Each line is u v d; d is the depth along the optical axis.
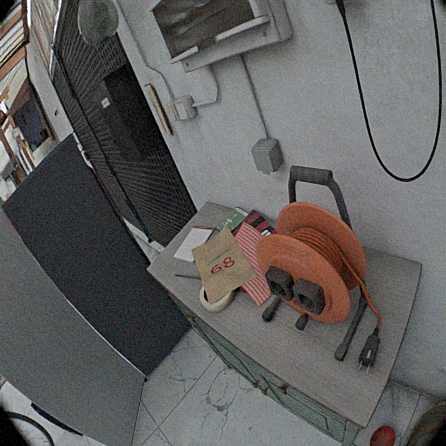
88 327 1.154
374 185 0.506
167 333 1.544
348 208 0.603
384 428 0.730
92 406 0.976
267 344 0.552
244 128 0.710
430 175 0.378
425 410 0.684
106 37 0.963
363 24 0.322
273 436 0.980
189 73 0.722
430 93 0.298
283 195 0.763
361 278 0.447
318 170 0.414
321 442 0.860
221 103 0.712
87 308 1.156
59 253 1.021
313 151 0.586
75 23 1.096
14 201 0.824
